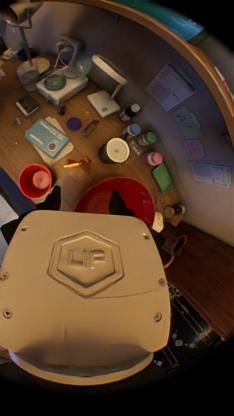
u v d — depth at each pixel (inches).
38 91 12.96
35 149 15.78
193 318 20.82
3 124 14.00
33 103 13.18
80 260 2.17
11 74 11.57
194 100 5.88
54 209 4.99
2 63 12.44
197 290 10.07
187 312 28.04
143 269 1.97
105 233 2.83
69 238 2.61
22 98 12.66
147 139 15.11
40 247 2.31
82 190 17.95
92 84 14.70
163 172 19.41
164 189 20.04
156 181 19.32
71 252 2.28
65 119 15.54
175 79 5.58
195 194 15.86
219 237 13.19
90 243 2.58
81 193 18.02
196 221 19.74
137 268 2.00
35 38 7.22
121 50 6.13
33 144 15.55
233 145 2.47
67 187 17.54
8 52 10.30
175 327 24.12
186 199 19.39
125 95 13.35
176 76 5.17
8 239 3.18
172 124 11.19
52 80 11.37
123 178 12.36
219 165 8.03
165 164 18.89
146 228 3.11
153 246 2.55
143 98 11.46
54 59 12.17
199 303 7.54
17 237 2.48
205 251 14.65
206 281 9.87
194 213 19.10
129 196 17.12
